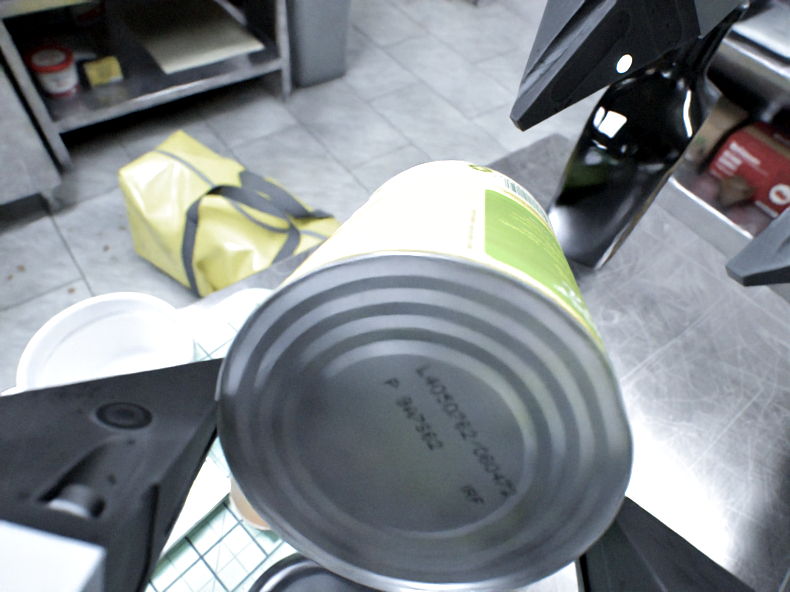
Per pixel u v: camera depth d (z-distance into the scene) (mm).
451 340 84
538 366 83
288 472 102
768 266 98
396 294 83
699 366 392
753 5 1604
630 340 399
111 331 321
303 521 107
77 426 75
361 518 103
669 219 486
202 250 1234
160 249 1349
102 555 55
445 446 92
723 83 1864
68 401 81
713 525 323
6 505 58
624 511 110
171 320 311
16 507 58
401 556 106
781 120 1774
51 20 1801
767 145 1670
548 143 535
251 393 96
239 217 1268
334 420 94
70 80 1573
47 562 52
